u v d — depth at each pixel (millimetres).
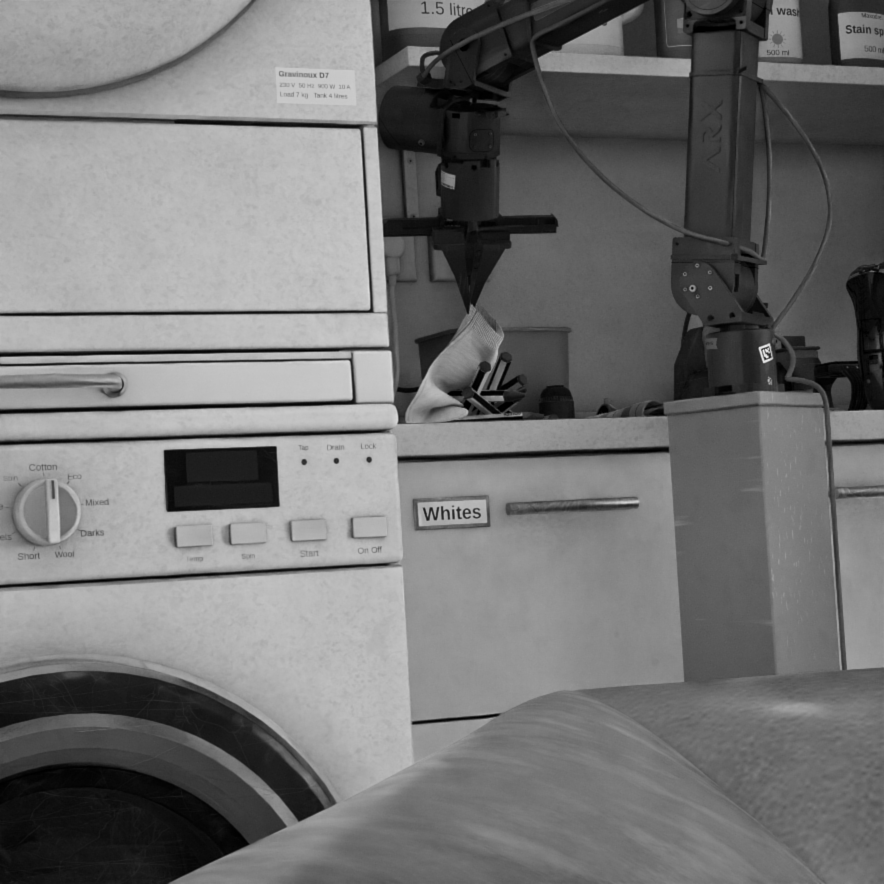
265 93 1736
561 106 2528
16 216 1650
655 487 2071
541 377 2392
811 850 783
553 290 2693
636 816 568
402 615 1750
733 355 1854
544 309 2686
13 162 1652
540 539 2019
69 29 1629
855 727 818
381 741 1735
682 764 765
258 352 1836
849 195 2877
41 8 1621
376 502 1743
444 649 1973
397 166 2621
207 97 1717
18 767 1573
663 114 2609
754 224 2815
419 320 2618
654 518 2068
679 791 651
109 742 1598
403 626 1749
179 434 1683
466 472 1994
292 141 1744
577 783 588
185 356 1698
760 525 1808
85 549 1646
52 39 1624
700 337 2623
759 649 1808
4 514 1624
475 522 1991
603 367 2712
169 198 1699
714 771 824
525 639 2005
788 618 1816
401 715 1743
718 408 1837
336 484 1730
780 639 1804
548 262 2693
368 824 459
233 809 1634
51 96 1656
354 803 498
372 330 1760
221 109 1721
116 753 1601
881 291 2207
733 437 1827
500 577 2000
